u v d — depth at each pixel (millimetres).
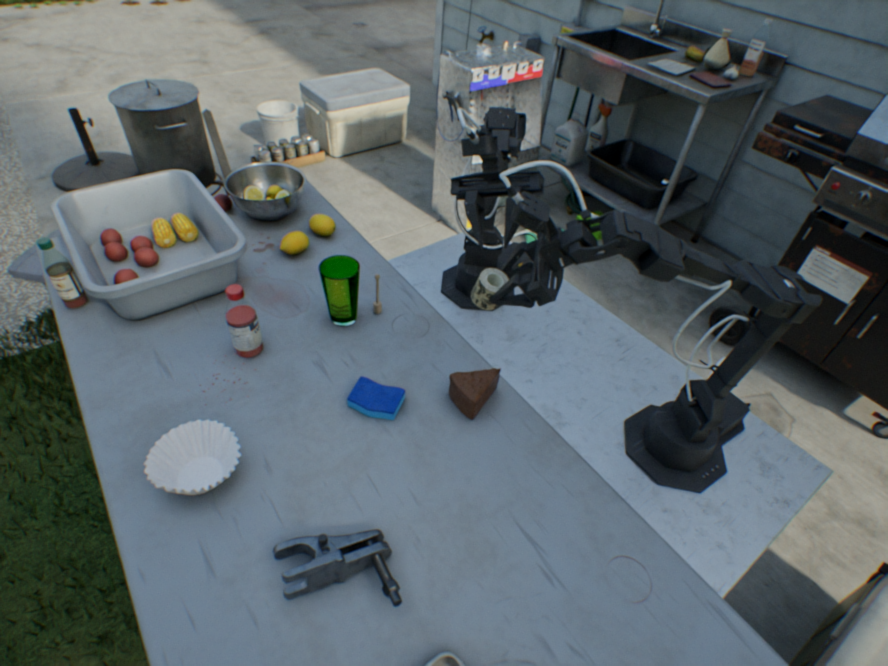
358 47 5140
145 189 1422
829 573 1639
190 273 1160
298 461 966
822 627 1427
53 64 4299
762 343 897
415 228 2903
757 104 2450
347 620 779
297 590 780
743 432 1177
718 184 2734
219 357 1136
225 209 1536
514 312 1422
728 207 2804
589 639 782
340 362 1148
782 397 2162
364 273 1380
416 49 5213
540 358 1303
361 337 1208
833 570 1647
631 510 938
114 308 1157
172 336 1172
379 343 1198
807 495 1071
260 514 888
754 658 778
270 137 3392
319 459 972
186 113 2169
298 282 1336
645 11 2792
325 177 3239
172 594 789
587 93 3283
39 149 3261
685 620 810
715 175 2798
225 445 940
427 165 3441
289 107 3468
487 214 1333
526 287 773
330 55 4912
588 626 795
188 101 2151
